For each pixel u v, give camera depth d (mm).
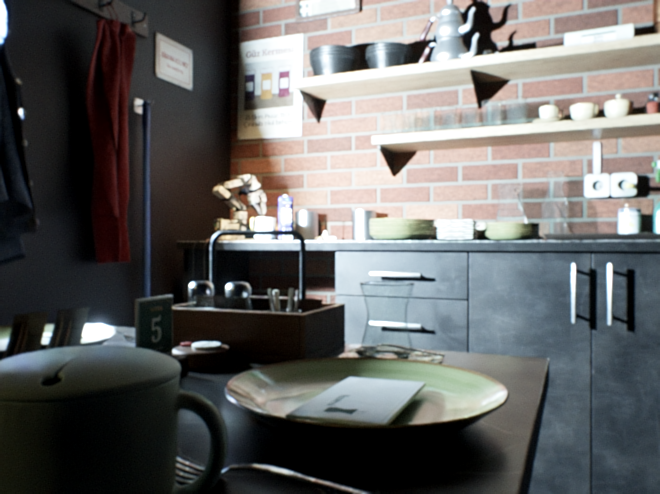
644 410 1603
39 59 1733
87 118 1904
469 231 1831
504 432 437
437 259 1832
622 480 1624
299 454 390
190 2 2413
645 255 1602
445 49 2117
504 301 1751
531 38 2172
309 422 373
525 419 470
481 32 2242
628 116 1833
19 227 1545
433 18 2221
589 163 2091
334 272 2485
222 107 2634
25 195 1484
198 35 2465
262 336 709
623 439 1623
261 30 2630
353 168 2454
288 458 382
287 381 541
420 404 489
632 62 1985
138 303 574
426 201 2328
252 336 715
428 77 2166
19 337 431
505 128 1981
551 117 1931
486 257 1772
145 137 2100
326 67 2272
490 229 1826
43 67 1746
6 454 223
